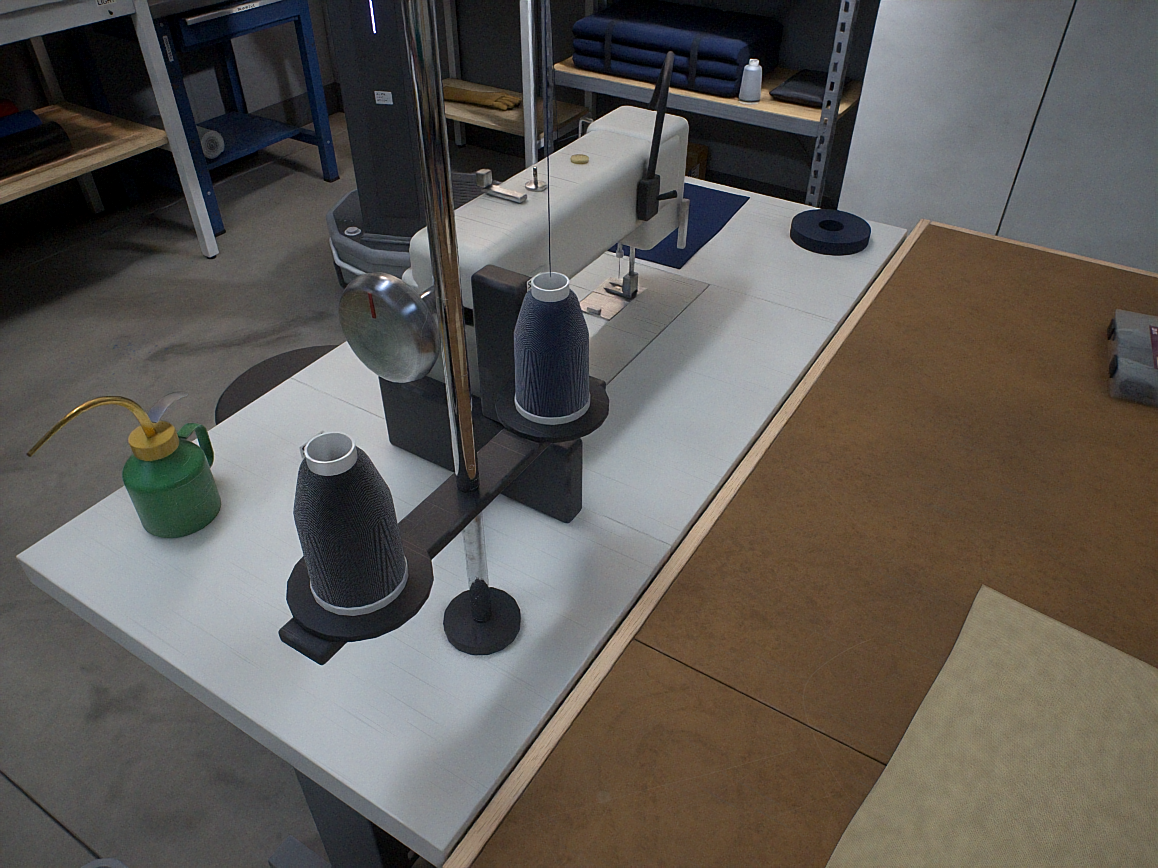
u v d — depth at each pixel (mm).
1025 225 2331
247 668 748
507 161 3674
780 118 2539
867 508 905
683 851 627
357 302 790
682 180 1144
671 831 638
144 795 1484
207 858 1401
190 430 881
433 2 456
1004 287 1266
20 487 2085
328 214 2670
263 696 727
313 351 1647
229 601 806
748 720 710
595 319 1203
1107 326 1184
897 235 1396
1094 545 865
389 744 693
